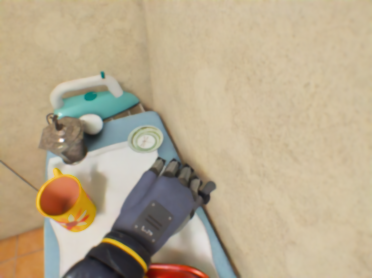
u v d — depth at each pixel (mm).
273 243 243
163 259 366
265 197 237
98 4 502
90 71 635
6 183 809
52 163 499
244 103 229
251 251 312
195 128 414
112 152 532
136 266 174
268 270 271
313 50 128
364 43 96
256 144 228
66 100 586
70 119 481
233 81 237
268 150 210
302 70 142
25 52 505
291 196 191
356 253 131
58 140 433
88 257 167
